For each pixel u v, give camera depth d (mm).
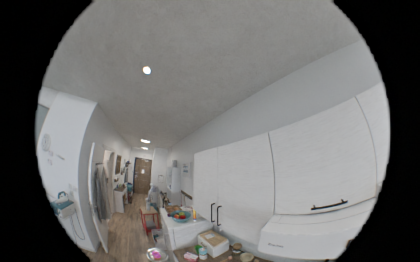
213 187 632
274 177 343
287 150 322
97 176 631
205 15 263
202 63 610
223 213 483
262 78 711
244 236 303
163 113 1264
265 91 804
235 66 630
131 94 811
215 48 492
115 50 289
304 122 277
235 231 360
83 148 488
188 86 836
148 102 999
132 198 2556
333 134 161
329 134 176
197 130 1829
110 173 1541
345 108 109
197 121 1528
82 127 487
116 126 1592
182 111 1244
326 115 192
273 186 324
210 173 702
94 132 788
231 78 750
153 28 278
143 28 248
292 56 422
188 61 584
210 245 472
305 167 238
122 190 1729
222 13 249
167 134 2113
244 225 342
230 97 994
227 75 721
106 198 766
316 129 229
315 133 231
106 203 704
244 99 1014
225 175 575
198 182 807
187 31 358
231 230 382
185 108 1181
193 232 650
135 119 1368
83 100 494
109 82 542
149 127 1715
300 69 491
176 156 2635
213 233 680
